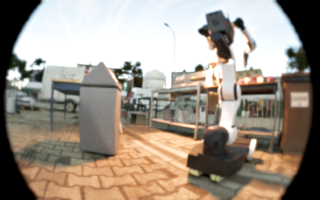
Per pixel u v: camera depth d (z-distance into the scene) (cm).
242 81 134.0
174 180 69.5
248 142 84.9
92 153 97.9
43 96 343.2
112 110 102.4
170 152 129.3
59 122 199.9
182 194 52.7
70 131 154.8
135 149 131.8
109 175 66.9
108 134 101.0
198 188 58.0
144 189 57.3
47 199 21.3
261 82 100.6
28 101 240.5
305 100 48.8
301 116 53.1
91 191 43.8
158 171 82.6
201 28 110.3
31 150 52.5
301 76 51.0
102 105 101.0
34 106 267.3
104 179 60.3
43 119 183.0
